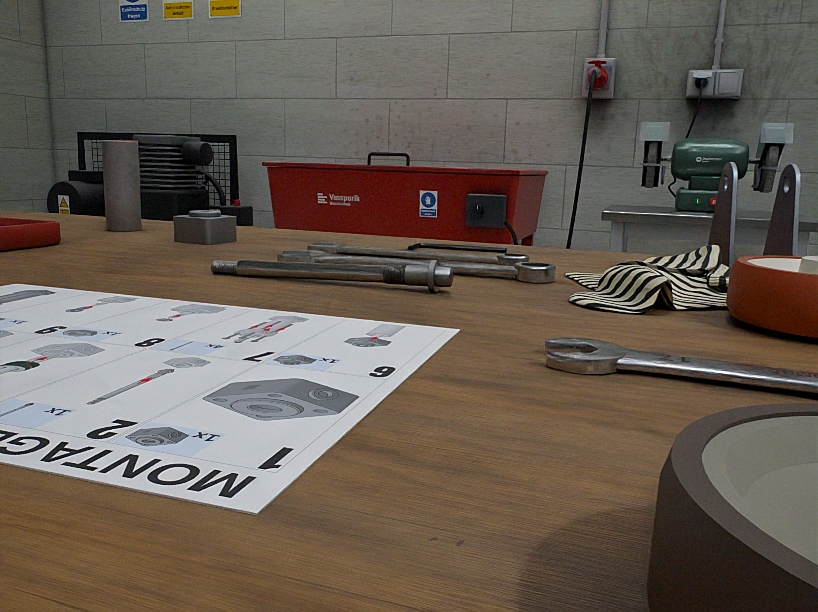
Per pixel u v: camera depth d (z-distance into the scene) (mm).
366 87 2940
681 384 284
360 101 2960
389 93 2911
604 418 243
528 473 197
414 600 138
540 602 139
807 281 355
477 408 248
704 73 2424
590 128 2666
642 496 185
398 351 318
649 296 424
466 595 140
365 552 154
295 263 496
